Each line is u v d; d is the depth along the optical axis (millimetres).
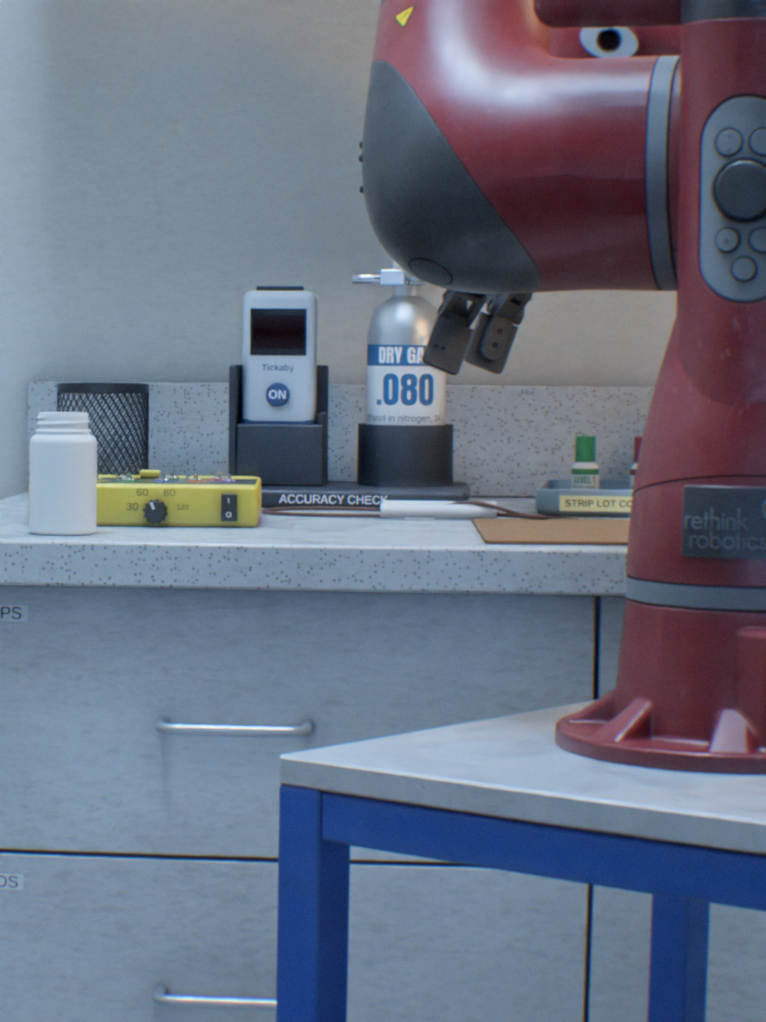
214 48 2411
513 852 1298
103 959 1865
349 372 2403
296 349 2251
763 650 1343
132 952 1862
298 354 2251
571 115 1474
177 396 2406
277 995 1404
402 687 1829
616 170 1459
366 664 1832
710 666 1367
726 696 1362
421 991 1833
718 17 1387
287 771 1397
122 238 2429
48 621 1863
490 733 1477
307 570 1810
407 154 1509
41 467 1877
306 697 1838
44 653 1864
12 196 2442
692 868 1226
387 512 2064
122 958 1863
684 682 1375
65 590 1860
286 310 2251
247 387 2259
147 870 1858
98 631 1858
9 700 1869
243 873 1849
